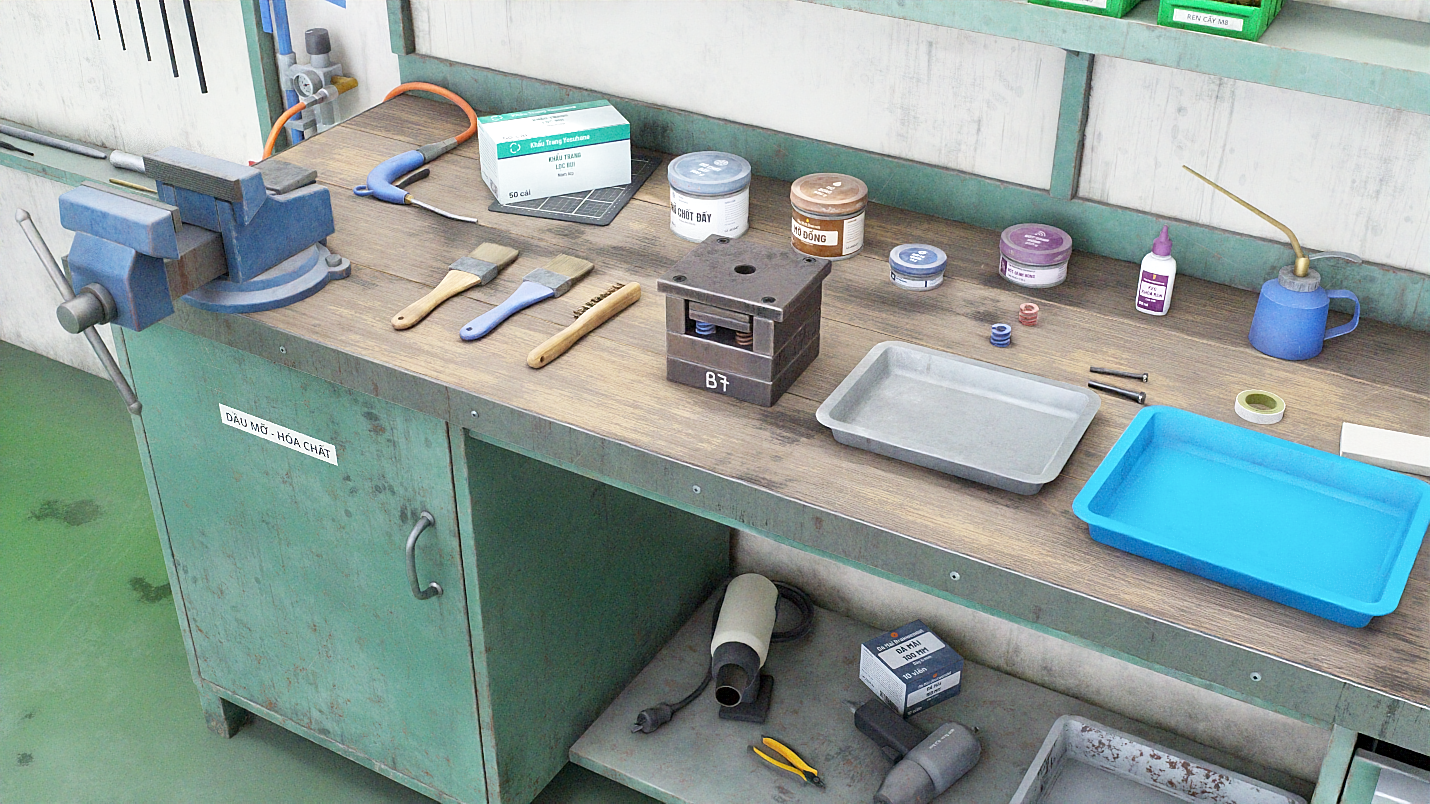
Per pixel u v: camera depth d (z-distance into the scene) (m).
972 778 2.206
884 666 2.308
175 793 2.341
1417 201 1.774
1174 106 1.868
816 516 1.533
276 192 1.889
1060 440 1.628
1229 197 1.728
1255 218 1.881
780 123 2.164
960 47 1.975
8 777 2.365
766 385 1.671
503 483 1.907
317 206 1.928
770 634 2.212
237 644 2.278
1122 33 1.623
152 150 2.875
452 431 1.808
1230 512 1.517
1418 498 1.496
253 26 2.583
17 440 3.168
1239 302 1.896
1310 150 1.810
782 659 2.422
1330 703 1.332
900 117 2.065
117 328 2.060
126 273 1.700
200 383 2.020
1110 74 1.891
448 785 2.164
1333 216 1.832
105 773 2.375
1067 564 1.452
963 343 1.806
